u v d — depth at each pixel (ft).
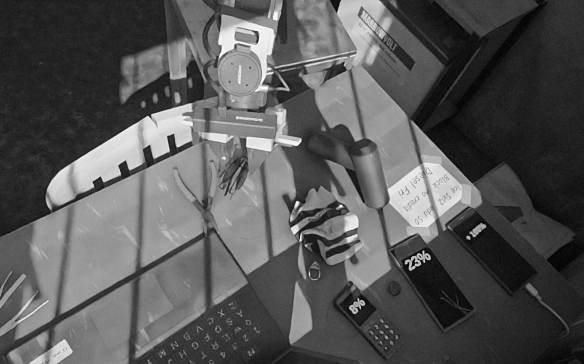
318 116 3.368
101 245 2.694
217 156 2.803
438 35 5.449
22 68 6.112
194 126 2.442
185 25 3.835
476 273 2.988
